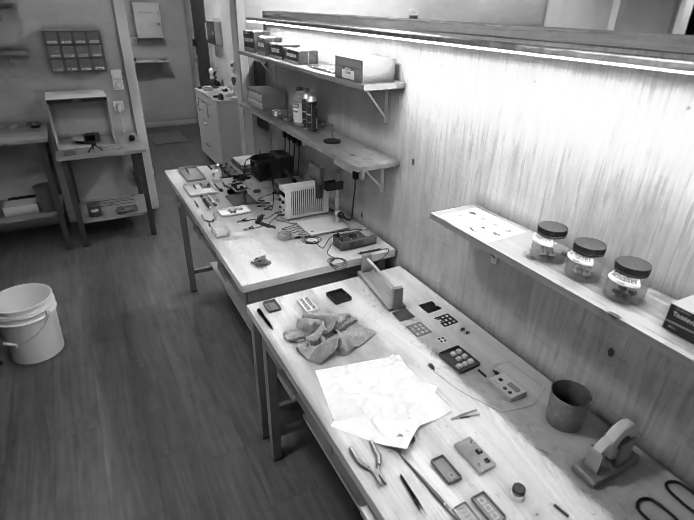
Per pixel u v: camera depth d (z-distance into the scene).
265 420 2.211
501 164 1.480
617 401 1.293
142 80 7.361
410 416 1.327
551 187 1.336
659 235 1.103
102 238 4.122
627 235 1.171
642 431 1.246
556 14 5.863
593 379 1.347
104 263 3.734
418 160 1.846
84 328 2.995
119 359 2.743
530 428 1.303
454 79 1.582
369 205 2.252
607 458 1.193
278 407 2.019
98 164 4.331
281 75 2.851
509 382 1.437
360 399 1.384
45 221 4.309
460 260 1.750
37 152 4.072
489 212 1.541
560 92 1.250
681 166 1.032
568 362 1.412
